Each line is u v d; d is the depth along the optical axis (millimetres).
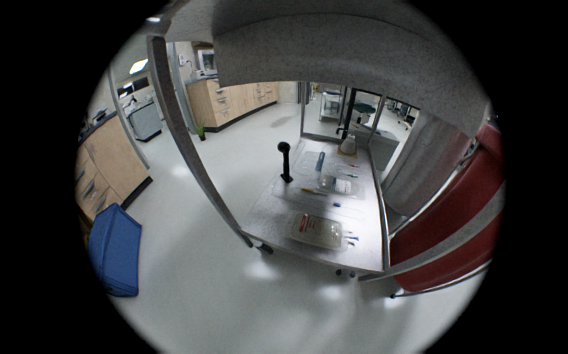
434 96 91
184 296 392
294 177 618
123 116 712
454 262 156
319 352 259
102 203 404
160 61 76
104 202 428
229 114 1901
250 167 1161
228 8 55
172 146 1646
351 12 64
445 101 85
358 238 371
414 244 342
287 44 123
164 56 76
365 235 397
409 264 199
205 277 495
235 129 1912
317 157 747
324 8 67
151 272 421
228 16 72
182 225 701
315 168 670
